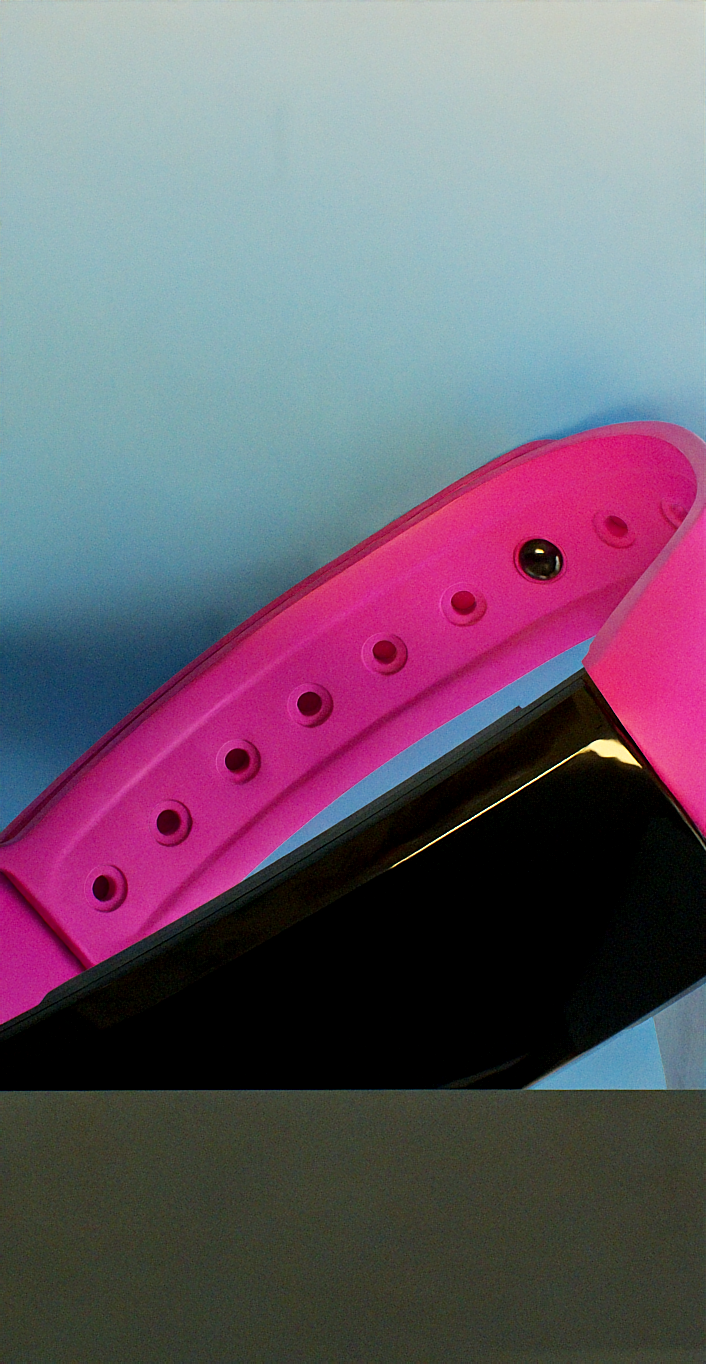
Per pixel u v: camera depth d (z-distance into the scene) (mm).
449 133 158
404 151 159
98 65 156
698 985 129
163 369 165
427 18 155
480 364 165
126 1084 129
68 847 167
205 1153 87
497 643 171
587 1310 80
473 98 157
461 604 172
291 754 174
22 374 166
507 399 166
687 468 147
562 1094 90
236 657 170
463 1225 83
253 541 171
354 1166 86
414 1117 89
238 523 171
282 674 172
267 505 170
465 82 157
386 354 165
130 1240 82
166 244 161
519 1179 86
